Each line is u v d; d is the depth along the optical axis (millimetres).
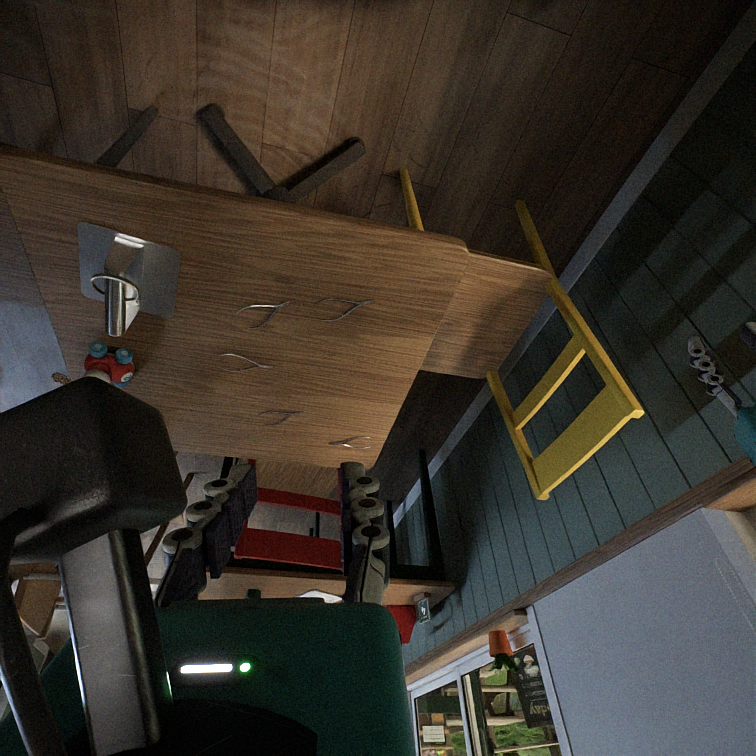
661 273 1230
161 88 1196
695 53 1175
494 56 1164
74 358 892
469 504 2082
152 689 76
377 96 1224
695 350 571
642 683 1101
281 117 1256
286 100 1225
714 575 976
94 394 73
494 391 1347
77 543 74
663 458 1135
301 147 1317
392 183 1404
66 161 630
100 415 72
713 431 1022
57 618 4647
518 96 1234
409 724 91
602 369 954
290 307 814
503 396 1324
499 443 1914
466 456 2189
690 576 1027
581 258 1572
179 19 1091
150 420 86
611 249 1435
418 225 1144
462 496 2163
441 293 800
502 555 1758
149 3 1069
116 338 856
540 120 1280
